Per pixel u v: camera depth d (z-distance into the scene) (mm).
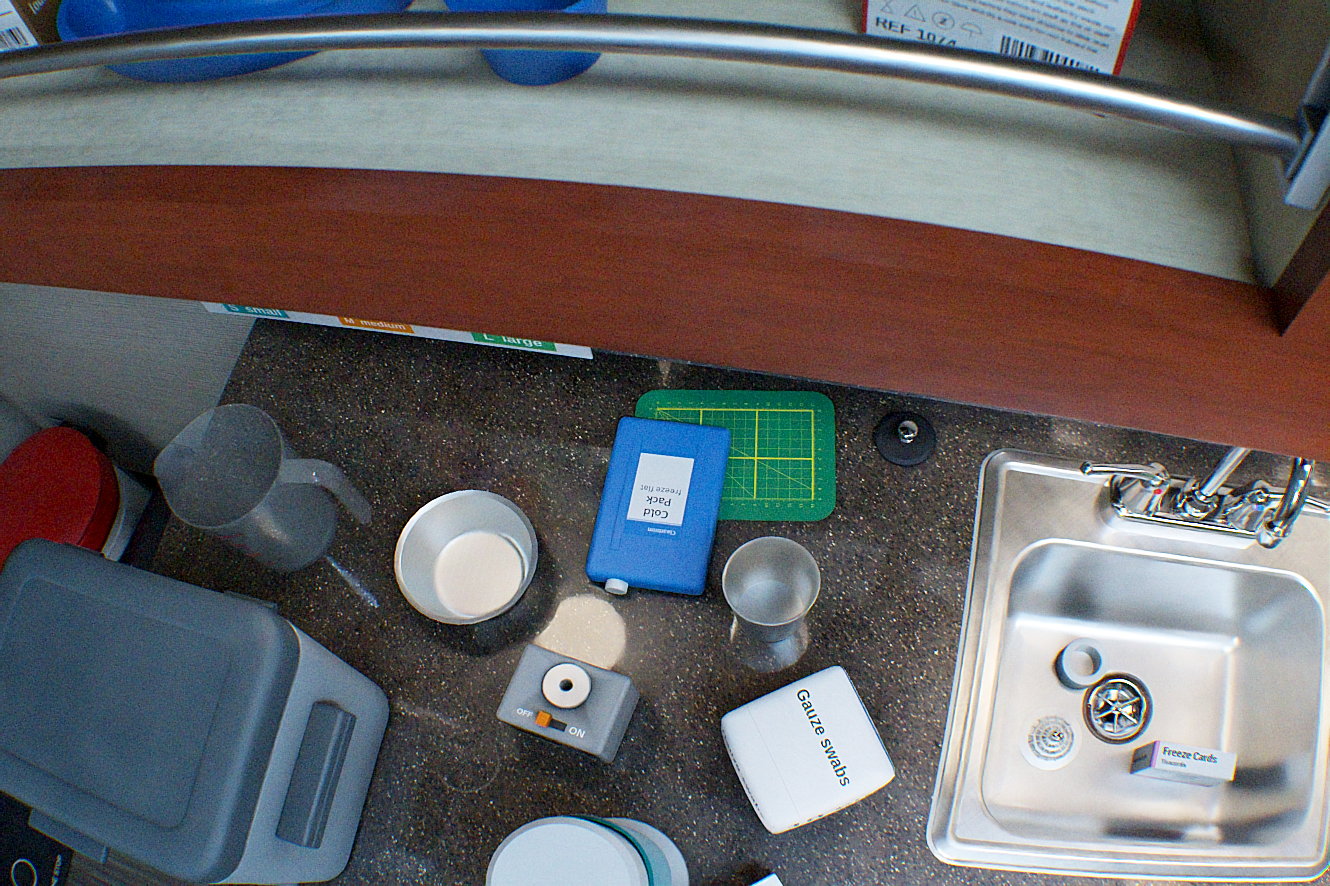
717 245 273
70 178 326
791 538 842
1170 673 877
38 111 373
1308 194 212
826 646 795
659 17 237
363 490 908
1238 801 785
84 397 1545
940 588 806
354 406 952
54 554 645
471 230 292
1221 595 821
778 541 753
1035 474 840
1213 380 268
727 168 300
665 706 786
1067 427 860
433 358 968
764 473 870
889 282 269
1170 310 247
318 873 692
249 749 570
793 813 637
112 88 369
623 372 936
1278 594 790
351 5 331
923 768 737
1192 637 886
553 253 294
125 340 1257
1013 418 871
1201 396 278
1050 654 906
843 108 308
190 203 307
